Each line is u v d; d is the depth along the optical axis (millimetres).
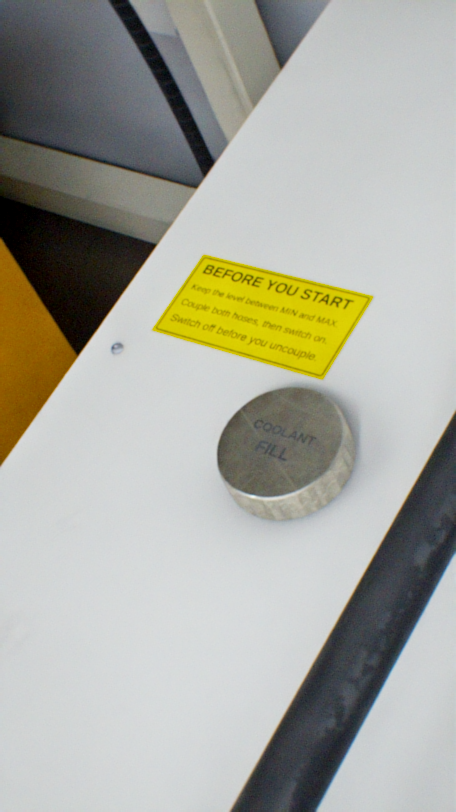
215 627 576
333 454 583
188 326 682
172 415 652
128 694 571
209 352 667
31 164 1276
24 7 1206
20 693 589
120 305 707
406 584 493
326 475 581
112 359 686
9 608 617
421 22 758
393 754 518
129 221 1210
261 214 712
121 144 1297
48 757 566
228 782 533
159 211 1179
